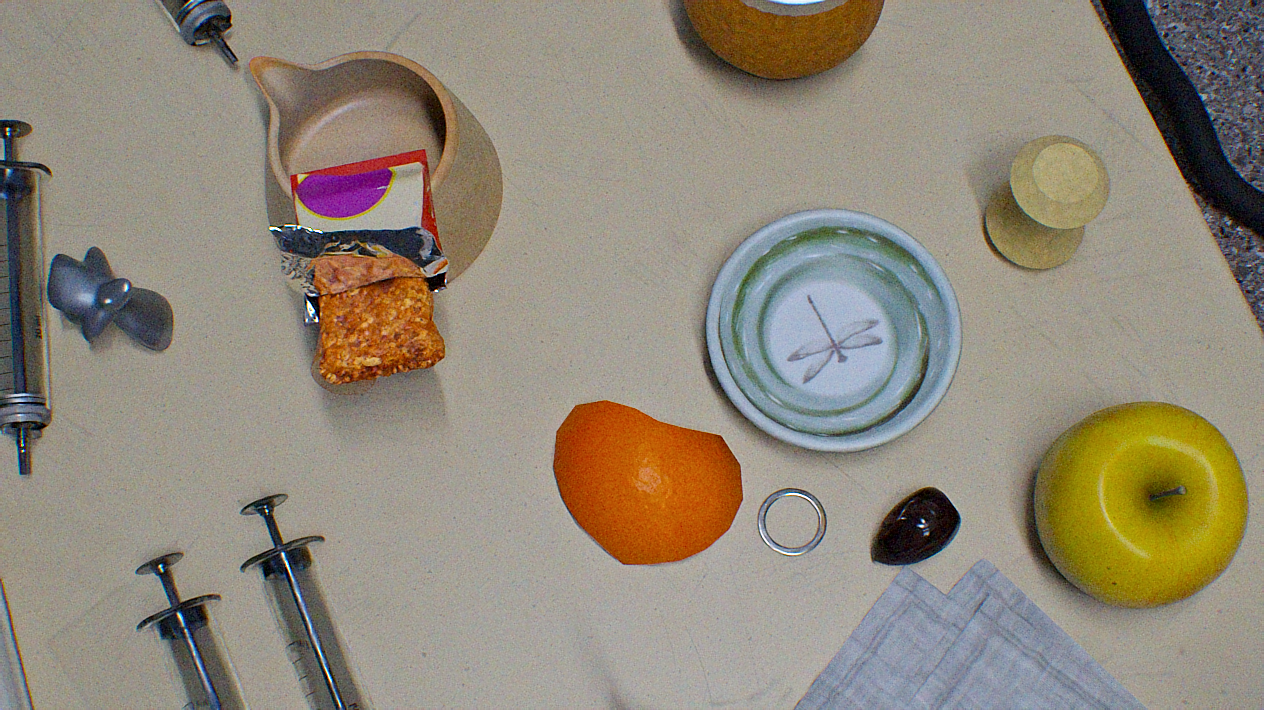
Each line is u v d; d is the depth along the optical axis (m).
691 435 0.615
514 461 0.633
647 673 0.609
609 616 0.615
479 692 0.607
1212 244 0.655
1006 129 0.671
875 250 0.641
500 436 0.636
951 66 0.679
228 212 0.665
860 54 0.682
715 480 0.613
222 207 0.666
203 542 0.625
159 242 0.662
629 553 0.613
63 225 0.665
